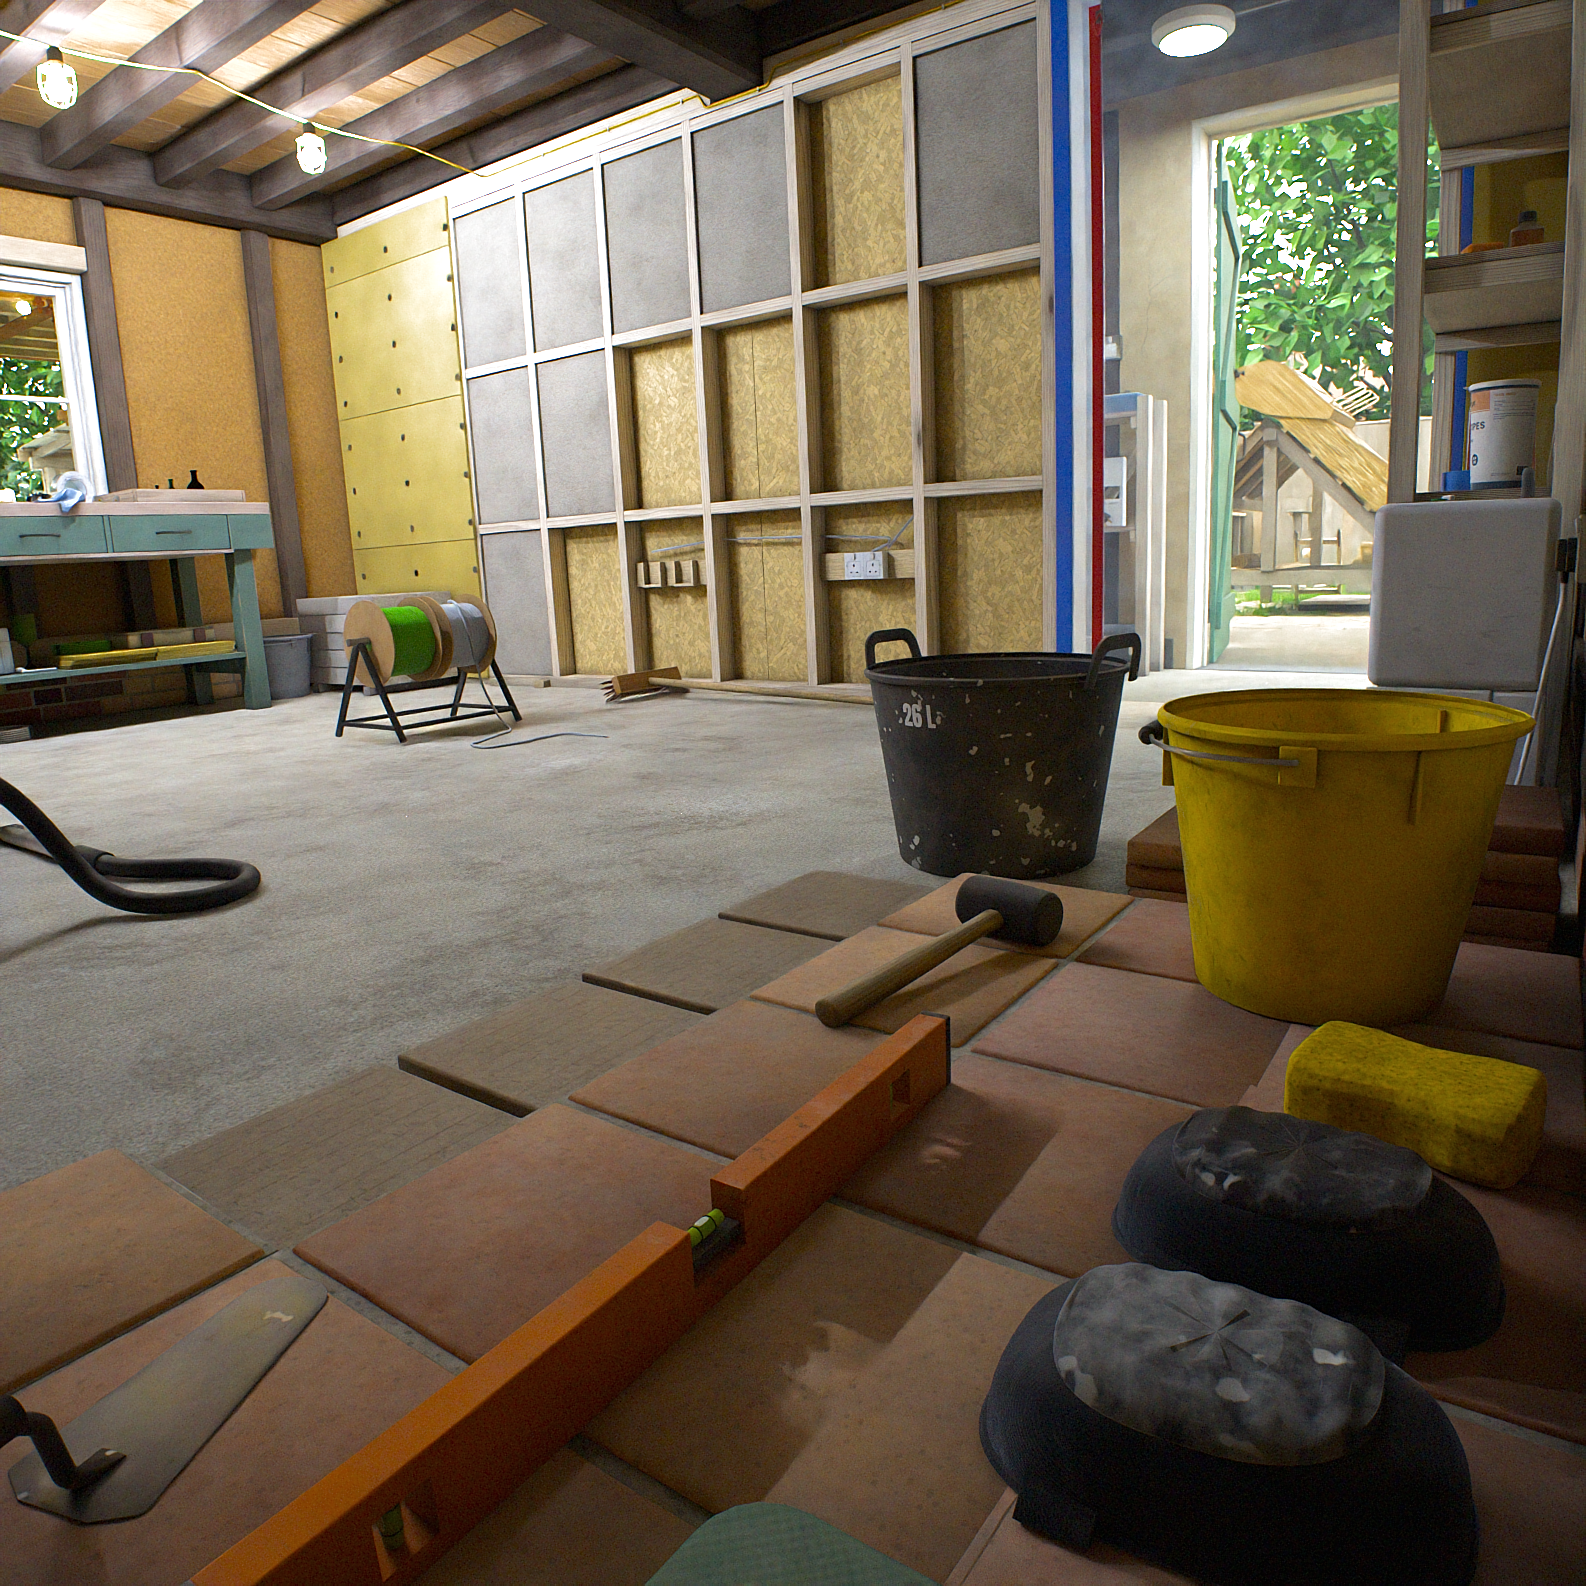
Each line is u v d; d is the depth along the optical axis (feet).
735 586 12.956
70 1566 1.437
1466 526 4.857
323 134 13.348
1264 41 11.156
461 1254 2.157
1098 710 4.960
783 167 11.193
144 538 12.342
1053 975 3.507
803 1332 1.897
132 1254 2.173
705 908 4.909
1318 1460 1.342
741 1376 1.796
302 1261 2.164
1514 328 7.500
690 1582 1.316
